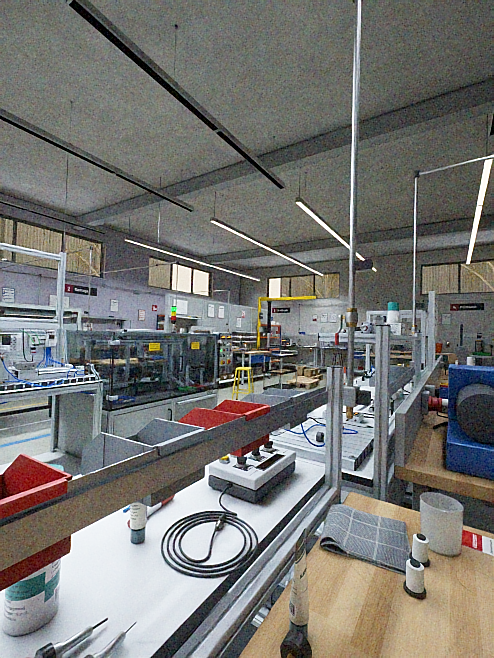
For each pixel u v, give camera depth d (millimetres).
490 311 8727
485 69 3112
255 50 2976
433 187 5572
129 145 4568
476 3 2504
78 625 432
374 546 676
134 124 4098
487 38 2791
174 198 5052
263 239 8937
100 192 6168
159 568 540
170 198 4977
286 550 635
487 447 934
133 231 8551
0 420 4347
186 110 3810
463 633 490
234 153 4694
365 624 500
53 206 6950
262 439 621
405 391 2684
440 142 4289
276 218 7284
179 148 4607
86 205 6840
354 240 1002
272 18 2669
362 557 643
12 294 6485
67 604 464
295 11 2606
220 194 6103
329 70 3176
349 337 998
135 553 575
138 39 2898
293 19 2673
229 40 2882
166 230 8385
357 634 483
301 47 2931
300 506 780
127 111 3858
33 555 282
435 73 3176
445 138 4201
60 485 297
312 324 11569
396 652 457
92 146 4620
